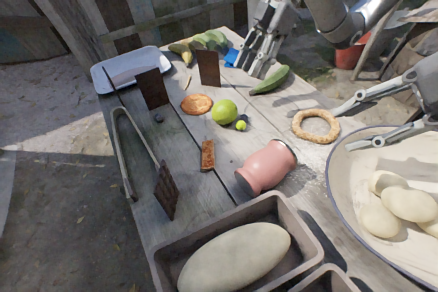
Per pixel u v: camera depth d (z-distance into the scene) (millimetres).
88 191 1539
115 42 2333
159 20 2346
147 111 685
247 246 349
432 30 1586
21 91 2421
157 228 454
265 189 452
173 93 729
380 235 368
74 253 1280
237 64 555
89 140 1850
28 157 1798
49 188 1585
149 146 595
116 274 1190
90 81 2392
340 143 420
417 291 358
